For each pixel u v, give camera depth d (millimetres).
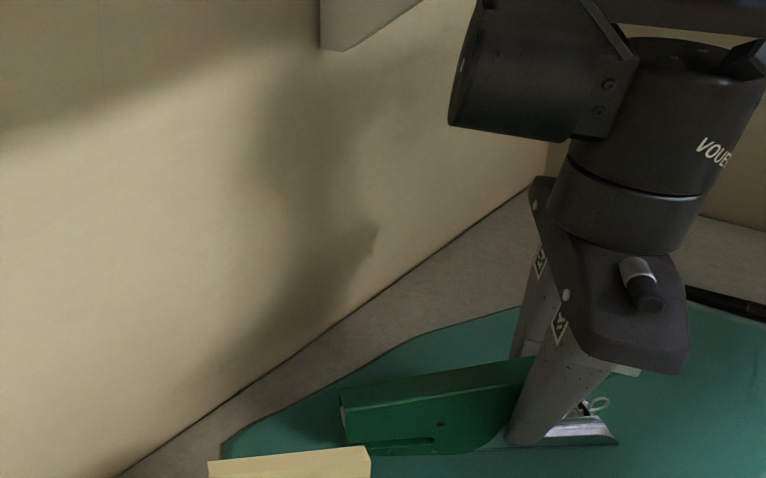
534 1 263
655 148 259
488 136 556
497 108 281
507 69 272
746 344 408
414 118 483
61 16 299
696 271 479
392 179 492
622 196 274
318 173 439
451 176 541
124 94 332
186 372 429
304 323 487
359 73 431
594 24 257
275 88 391
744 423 361
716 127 248
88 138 329
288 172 422
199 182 380
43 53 300
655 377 401
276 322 467
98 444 404
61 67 308
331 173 447
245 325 448
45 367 361
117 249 362
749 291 451
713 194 531
